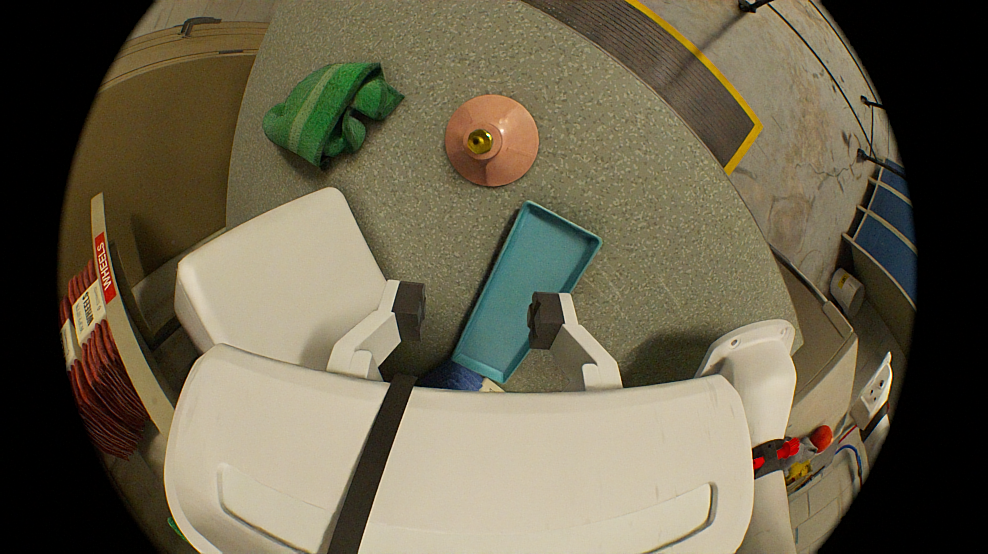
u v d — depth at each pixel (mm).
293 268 254
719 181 225
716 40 579
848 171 436
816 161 578
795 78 436
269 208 416
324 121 251
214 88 249
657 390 73
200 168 339
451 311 401
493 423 64
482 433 62
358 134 289
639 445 60
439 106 275
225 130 350
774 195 793
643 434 62
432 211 337
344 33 243
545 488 52
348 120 268
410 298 101
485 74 247
